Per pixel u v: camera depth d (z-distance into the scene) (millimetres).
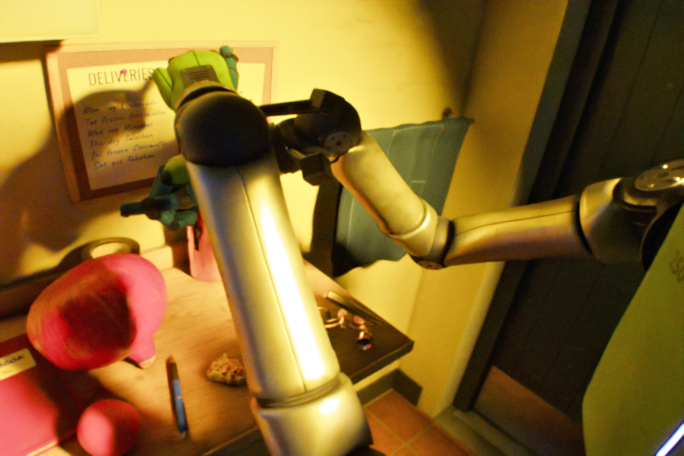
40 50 530
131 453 467
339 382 348
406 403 1661
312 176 400
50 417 479
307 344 329
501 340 1470
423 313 1493
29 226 619
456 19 1003
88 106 588
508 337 1445
